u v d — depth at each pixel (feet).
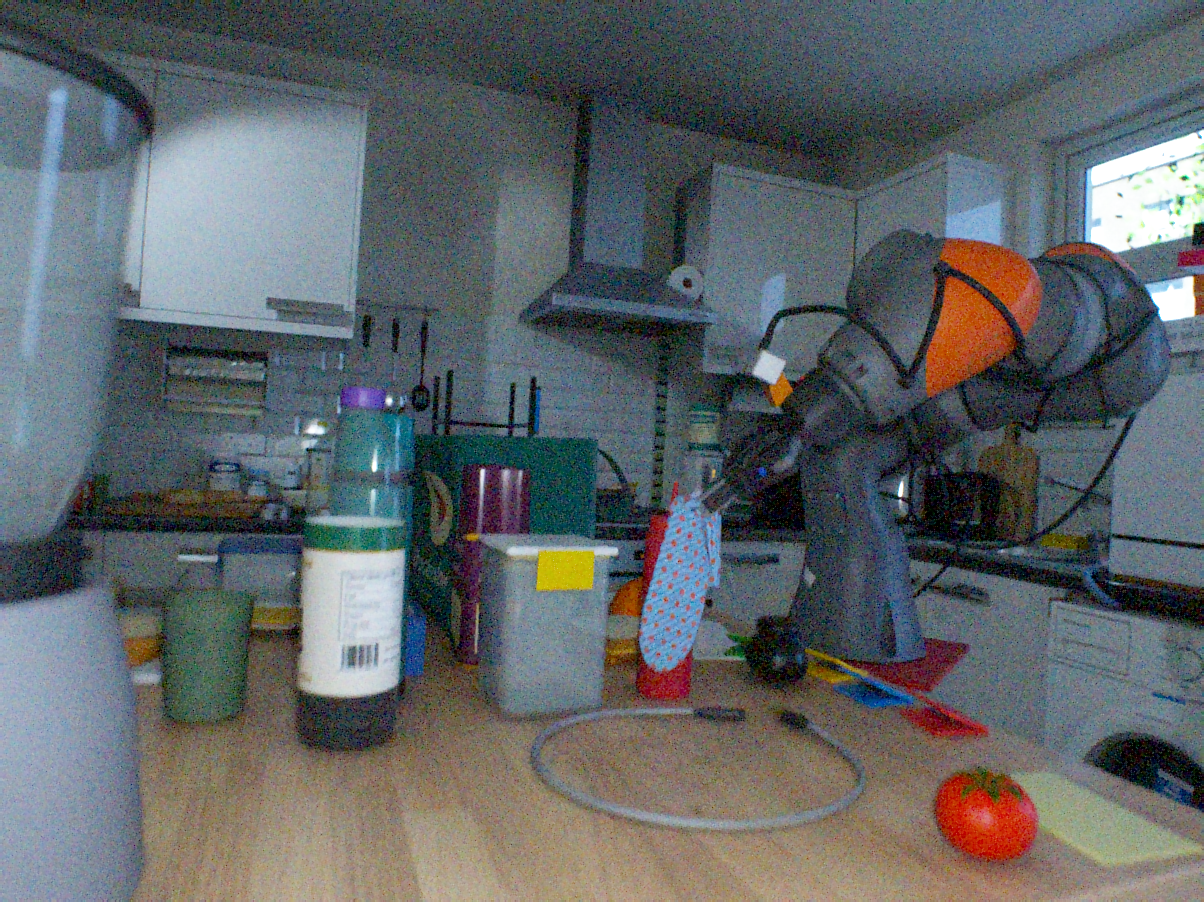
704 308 9.145
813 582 4.276
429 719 2.151
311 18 8.217
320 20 8.252
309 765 1.792
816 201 10.158
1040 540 8.631
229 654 2.662
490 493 2.666
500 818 1.590
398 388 9.167
